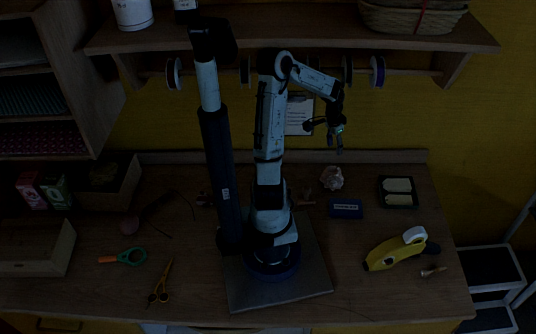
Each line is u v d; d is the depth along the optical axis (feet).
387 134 4.257
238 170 4.451
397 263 3.549
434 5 2.503
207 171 4.447
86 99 3.015
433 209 3.997
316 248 3.635
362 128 4.199
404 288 3.361
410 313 3.187
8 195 4.614
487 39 2.713
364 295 3.329
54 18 2.465
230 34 1.832
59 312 3.196
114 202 3.907
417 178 4.321
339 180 4.079
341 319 3.177
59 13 2.523
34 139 3.346
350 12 2.998
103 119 3.352
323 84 2.971
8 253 3.268
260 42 2.682
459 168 4.650
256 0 3.152
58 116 2.889
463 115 4.030
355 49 3.490
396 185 4.163
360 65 3.616
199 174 4.414
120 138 4.317
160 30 2.820
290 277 3.422
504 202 5.162
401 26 2.653
